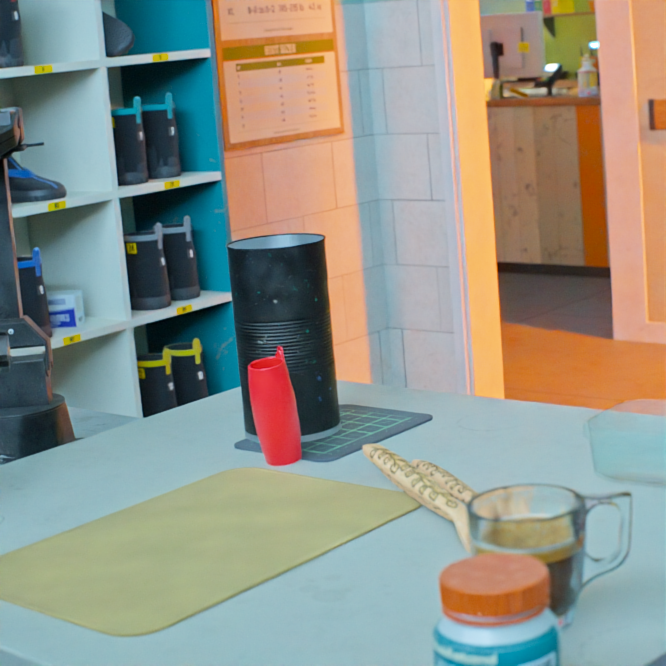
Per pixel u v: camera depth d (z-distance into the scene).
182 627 1.029
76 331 3.187
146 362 3.387
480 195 4.357
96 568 1.154
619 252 5.876
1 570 1.161
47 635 1.027
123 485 1.384
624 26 5.658
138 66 3.586
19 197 3.121
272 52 4.057
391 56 4.347
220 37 3.896
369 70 4.408
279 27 4.073
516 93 7.564
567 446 1.402
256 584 1.099
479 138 4.337
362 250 4.434
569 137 7.356
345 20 4.310
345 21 4.311
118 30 3.223
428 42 4.253
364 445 1.344
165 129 3.384
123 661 0.975
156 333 3.731
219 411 1.640
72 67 3.105
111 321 3.275
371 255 4.469
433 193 4.349
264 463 1.425
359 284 4.432
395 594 1.064
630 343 5.882
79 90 3.226
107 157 3.208
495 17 7.757
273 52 4.060
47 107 3.307
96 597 1.091
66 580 1.131
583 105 7.269
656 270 5.799
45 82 3.295
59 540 1.228
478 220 4.356
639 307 5.867
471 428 1.493
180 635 1.015
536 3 9.687
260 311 1.454
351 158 4.369
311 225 4.247
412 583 1.083
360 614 1.031
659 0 5.552
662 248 5.763
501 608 0.810
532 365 5.641
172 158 3.405
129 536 1.227
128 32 3.220
